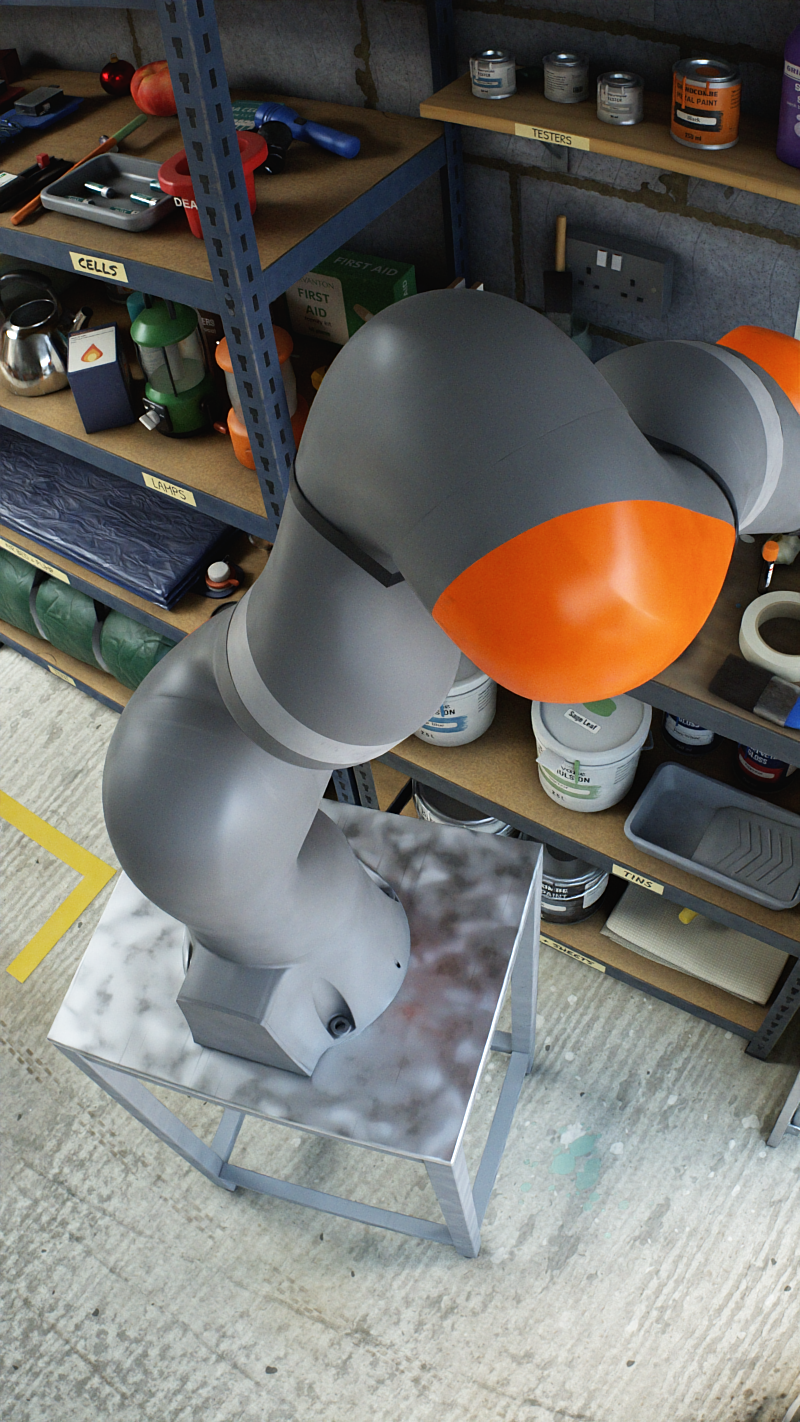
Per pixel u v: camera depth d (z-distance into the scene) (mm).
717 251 1315
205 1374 1424
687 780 1570
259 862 802
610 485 492
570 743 1484
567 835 1564
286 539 608
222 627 716
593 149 1132
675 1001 1755
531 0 1206
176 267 1191
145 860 788
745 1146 1634
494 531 488
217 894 799
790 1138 1632
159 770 780
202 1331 1478
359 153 1346
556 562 483
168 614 1841
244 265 1133
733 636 1240
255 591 660
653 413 616
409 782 2082
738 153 1086
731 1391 1342
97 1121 1743
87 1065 1111
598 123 1147
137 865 796
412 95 1401
